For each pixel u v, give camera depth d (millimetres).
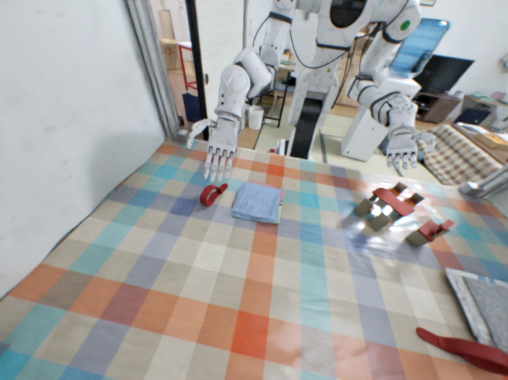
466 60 2649
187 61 4637
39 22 300
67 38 339
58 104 351
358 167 2027
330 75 805
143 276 365
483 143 1811
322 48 731
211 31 1031
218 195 525
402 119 601
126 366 276
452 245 494
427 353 323
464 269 447
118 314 319
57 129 357
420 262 448
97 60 396
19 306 313
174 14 4007
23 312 308
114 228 432
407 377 298
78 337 293
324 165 701
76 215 422
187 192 535
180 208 492
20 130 301
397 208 499
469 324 362
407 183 672
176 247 414
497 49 2664
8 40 274
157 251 404
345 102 3311
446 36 2670
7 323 297
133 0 435
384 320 353
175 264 388
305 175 646
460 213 586
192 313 330
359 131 1907
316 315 347
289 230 477
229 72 427
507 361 280
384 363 308
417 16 623
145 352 289
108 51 416
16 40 282
